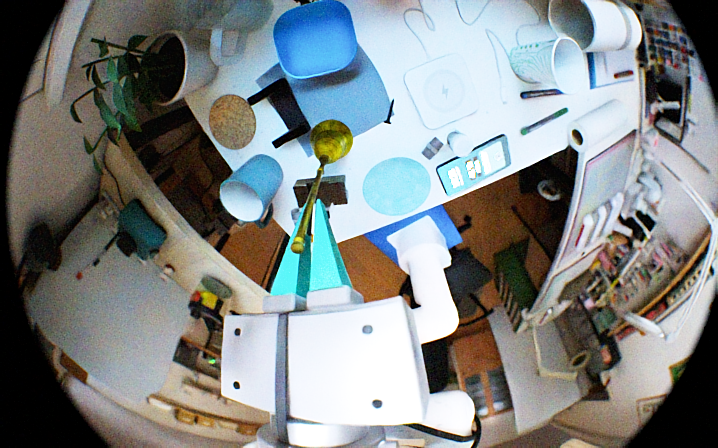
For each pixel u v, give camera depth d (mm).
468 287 1114
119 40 69
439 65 241
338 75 258
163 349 283
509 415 1648
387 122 289
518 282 1358
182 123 396
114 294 219
